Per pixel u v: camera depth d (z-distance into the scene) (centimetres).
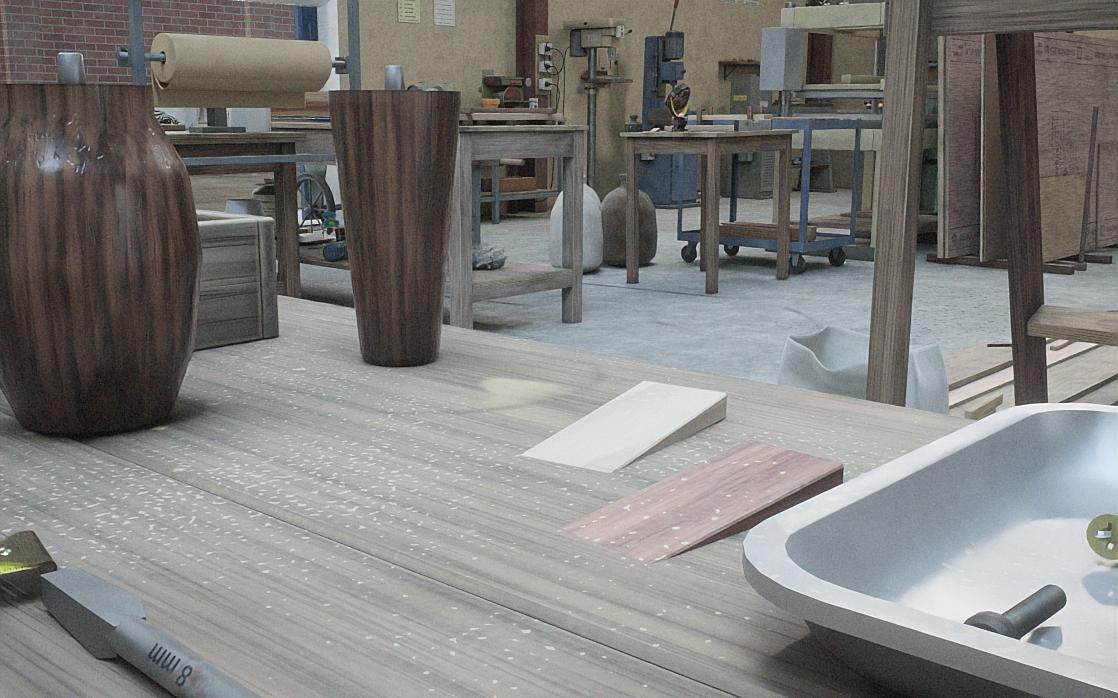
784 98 697.1
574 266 470.0
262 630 21.7
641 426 34.4
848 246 681.9
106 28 1331.3
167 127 455.6
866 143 665.1
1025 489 28.3
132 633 19.9
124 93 33.2
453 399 39.0
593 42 957.4
